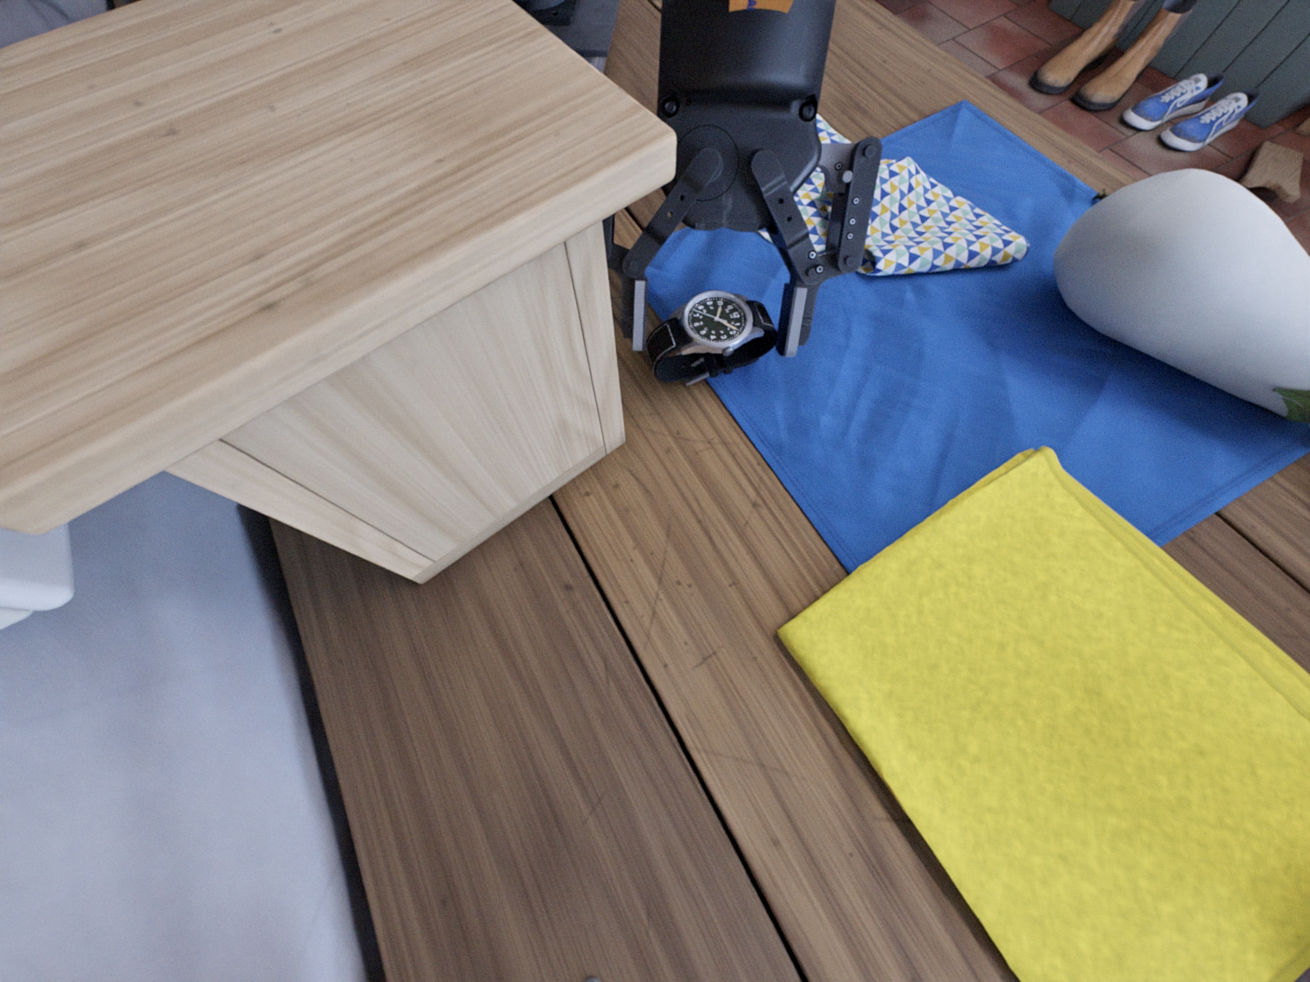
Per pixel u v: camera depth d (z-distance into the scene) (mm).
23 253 119
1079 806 216
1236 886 206
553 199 122
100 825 160
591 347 204
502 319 161
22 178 130
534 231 124
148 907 161
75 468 99
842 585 256
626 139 129
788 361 315
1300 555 259
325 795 249
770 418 300
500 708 244
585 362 209
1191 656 238
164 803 180
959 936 205
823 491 280
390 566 234
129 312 111
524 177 124
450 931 211
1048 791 219
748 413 302
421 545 237
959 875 207
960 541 261
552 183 123
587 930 210
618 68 445
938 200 360
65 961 138
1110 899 205
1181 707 230
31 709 158
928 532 263
